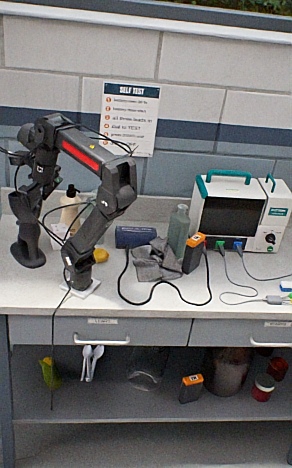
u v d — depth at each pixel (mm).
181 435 2029
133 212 1722
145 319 1415
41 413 1672
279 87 1548
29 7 1390
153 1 1504
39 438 1941
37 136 1223
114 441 1970
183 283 1487
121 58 1450
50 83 1470
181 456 1951
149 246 1559
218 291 1476
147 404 1754
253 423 2120
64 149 1192
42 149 1247
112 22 1374
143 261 1510
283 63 1507
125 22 1380
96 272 1480
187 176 1694
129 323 1418
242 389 1862
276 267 1615
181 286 1474
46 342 1428
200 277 1521
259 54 1484
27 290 1377
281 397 1853
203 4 5360
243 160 1681
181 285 1478
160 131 1591
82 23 1386
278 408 1809
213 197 1520
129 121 1555
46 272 1451
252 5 5357
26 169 1621
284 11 5484
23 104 1497
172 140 1613
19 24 1371
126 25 1382
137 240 1578
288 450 1976
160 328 1442
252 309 1426
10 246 1520
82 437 1967
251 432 2082
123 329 1429
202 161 1667
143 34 1419
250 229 1603
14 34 1384
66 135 1174
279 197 1548
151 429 2035
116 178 1113
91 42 1416
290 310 1443
